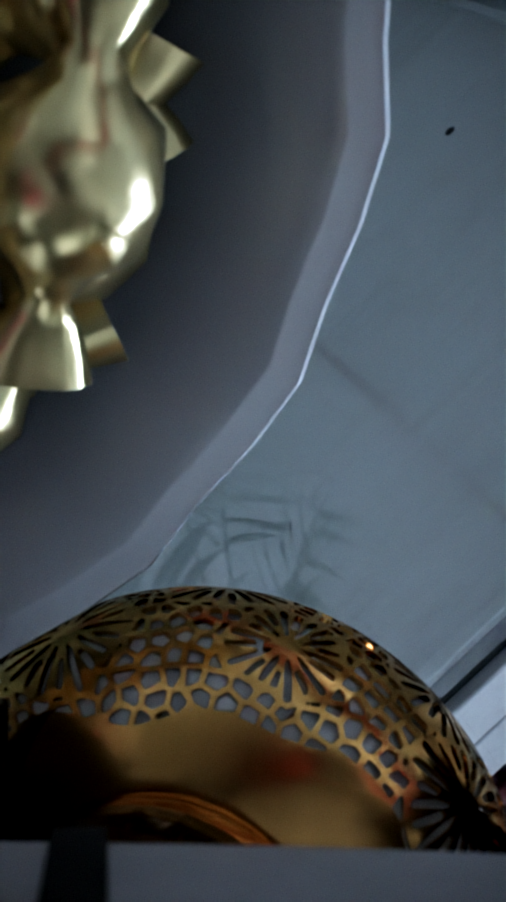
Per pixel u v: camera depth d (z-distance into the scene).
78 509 0.176
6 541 0.177
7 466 0.182
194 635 0.176
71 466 0.179
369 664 0.179
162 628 0.178
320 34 0.146
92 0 0.121
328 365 0.460
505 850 0.172
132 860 0.101
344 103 0.149
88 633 0.182
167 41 0.163
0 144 0.122
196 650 0.174
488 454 0.372
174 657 0.176
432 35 0.550
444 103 0.509
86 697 0.175
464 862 0.104
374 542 0.385
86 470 0.178
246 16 0.152
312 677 0.174
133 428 0.174
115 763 0.170
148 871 0.098
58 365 0.141
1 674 0.185
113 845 0.106
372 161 0.153
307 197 0.157
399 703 0.177
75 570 0.174
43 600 0.173
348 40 0.144
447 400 0.399
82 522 0.176
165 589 0.194
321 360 0.465
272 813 0.164
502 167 0.453
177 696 0.173
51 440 0.181
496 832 0.172
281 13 0.148
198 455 0.170
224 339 0.169
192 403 0.171
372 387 0.432
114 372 0.177
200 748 0.168
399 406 0.415
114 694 0.175
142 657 0.175
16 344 0.138
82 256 0.127
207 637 0.177
